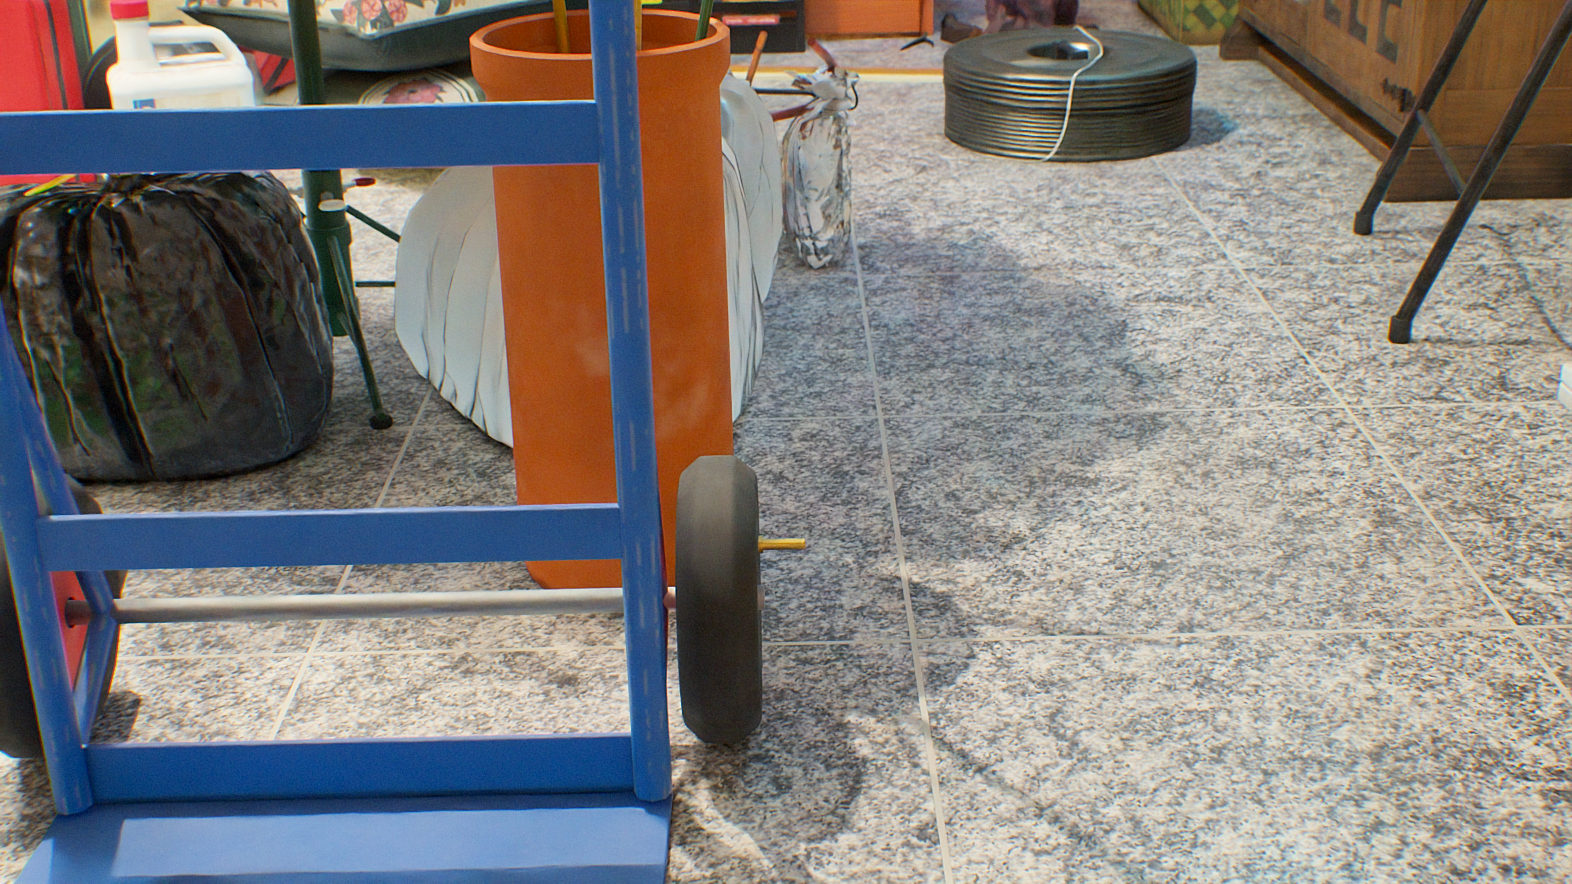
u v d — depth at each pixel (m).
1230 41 3.440
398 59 2.641
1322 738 1.309
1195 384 1.943
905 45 3.649
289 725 1.350
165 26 2.725
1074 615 1.483
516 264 1.425
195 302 1.678
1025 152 2.806
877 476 1.740
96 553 1.167
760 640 1.368
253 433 1.738
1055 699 1.364
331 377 1.810
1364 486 1.700
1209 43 3.594
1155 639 1.444
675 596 1.297
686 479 1.267
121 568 1.171
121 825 1.225
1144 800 1.243
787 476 1.744
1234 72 3.363
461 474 1.761
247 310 1.697
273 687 1.400
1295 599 1.501
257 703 1.379
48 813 1.251
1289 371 1.973
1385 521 1.631
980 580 1.541
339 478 1.758
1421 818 1.218
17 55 2.509
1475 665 1.399
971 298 2.214
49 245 1.667
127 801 1.247
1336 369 1.976
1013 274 2.296
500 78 1.357
